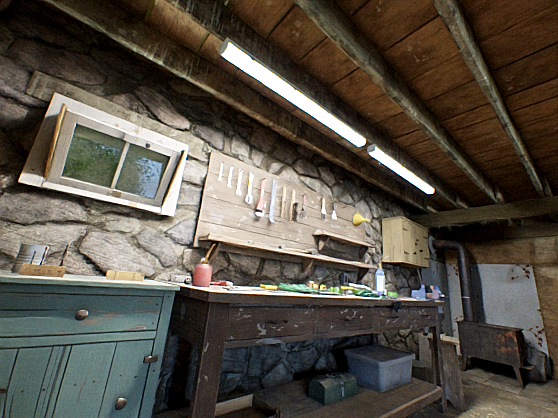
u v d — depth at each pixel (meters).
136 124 1.575
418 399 1.902
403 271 3.541
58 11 1.417
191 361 1.582
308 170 2.568
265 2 1.279
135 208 1.504
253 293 1.079
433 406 2.242
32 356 0.797
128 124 1.532
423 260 3.384
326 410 1.586
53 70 1.362
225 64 1.677
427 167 2.810
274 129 2.354
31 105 1.288
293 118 2.093
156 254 1.545
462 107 1.872
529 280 3.687
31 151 1.231
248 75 1.752
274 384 1.914
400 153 2.407
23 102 1.267
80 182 1.332
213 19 1.229
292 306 1.266
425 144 2.373
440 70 1.581
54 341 0.834
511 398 2.589
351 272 2.763
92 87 1.482
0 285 0.777
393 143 2.343
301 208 2.379
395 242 3.130
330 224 2.615
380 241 3.280
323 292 1.564
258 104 1.867
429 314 2.261
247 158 2.131
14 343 0.776
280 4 1.282
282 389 1.838
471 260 4.293
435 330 2.307
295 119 2.107
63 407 0.822
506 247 3.990
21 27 1.299
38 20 1.353
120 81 1.585
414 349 3.388
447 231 4.717
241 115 2.139
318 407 1.615
